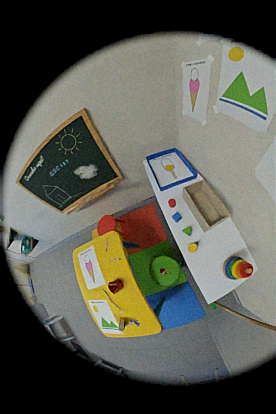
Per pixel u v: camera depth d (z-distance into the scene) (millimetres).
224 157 356
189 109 362
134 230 1123
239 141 252
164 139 647
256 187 275
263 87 73
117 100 287
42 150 194
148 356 352
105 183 705
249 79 80
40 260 757
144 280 883
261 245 324
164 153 695
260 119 145
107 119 351
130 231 1117
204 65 120
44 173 292
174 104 433
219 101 210
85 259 518
